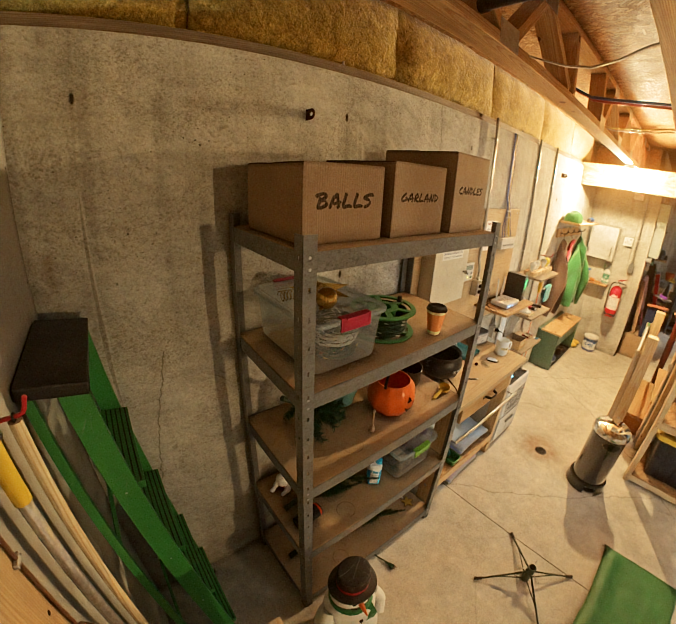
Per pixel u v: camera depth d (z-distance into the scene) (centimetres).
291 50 104.2
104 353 93.5
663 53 60.4
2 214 58.7
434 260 166.3
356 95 119.6
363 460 116.2
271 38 98.0
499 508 189.8
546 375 341.4
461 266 183.3
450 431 158.7
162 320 102.6
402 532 172.4
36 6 58.0
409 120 140.0
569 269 351.1
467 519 183.6
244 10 88.7
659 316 276.4
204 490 134.1
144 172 85.8
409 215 98.4
